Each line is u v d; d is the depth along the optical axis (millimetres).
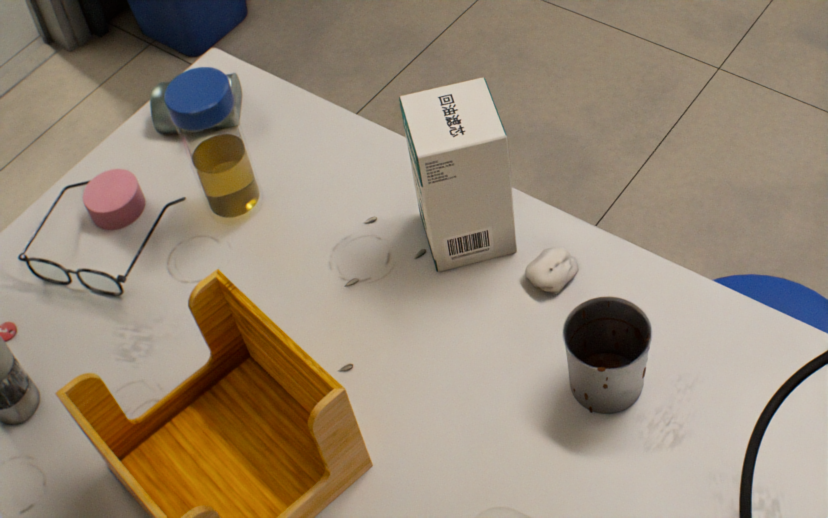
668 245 2077
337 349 1041
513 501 935
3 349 925
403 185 1184
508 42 2473
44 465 946
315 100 1276
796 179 2189
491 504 933
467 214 1054
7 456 951
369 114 2319
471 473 953
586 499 936
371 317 1067
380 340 1049
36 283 1091
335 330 1056
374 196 1174
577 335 994
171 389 1007
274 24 2527
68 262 1111
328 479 907
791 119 2304
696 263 2047
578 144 2256
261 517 912
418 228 1144
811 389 1010
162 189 1181
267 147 1224
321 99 1277
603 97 2350
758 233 2095
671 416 992
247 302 912
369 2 2577
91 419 889
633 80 2385
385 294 1086
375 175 1194
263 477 938
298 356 878
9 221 2117
